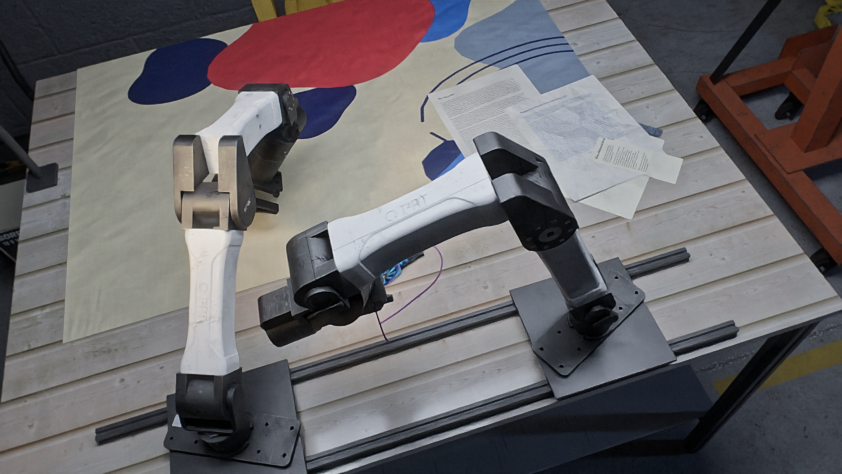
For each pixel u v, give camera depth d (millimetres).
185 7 1789
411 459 1520
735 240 1091
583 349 965
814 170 2172
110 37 1796
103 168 1332
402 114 1340
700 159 1198
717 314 1016
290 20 1564
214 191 845
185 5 1784
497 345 1021
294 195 1240
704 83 2212
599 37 1423
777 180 1981
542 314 1016
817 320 1011
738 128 2098
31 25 1706
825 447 1662
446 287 1091
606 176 1193
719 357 1827
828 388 1748
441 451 1524
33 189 1306
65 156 1365
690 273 1063
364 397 992
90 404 1029
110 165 1335
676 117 1265
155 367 1056
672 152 1214
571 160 1222
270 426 942
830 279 1935
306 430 970
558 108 1305
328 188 1242
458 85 1373
